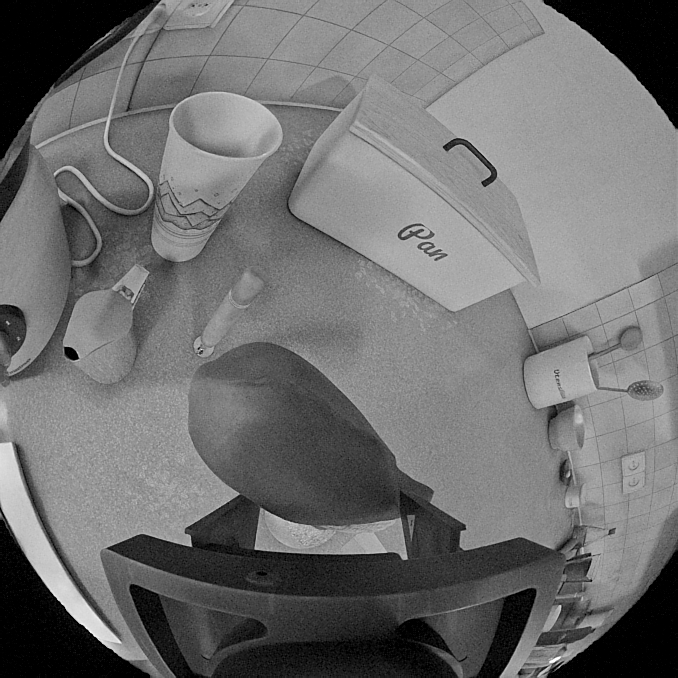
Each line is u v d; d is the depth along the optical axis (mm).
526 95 492
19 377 161
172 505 226
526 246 432
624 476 597
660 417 496
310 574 53
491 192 418
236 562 55
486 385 544
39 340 166
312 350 361
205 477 253
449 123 665
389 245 424
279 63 358
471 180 381
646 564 469
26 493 122
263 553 71
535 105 492
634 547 553
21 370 157
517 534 496
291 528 252
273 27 267
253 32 262
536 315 719
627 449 591
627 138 359
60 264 171
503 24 322
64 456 176
